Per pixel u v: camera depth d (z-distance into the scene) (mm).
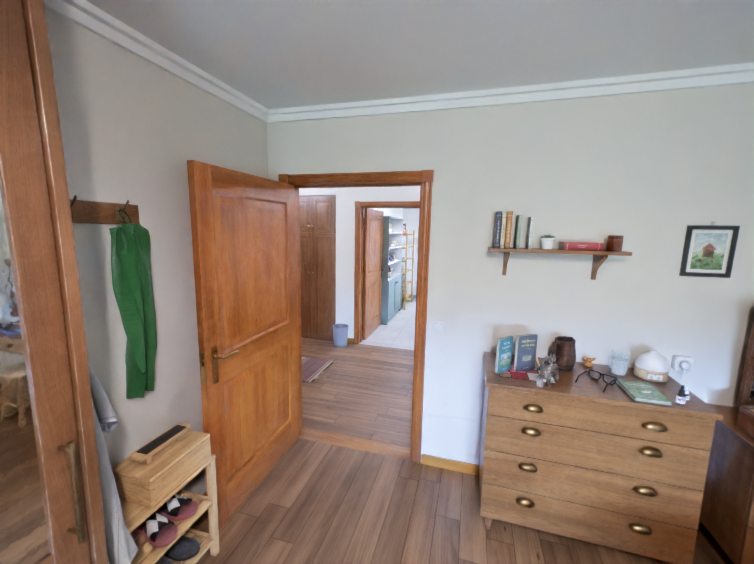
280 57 1750
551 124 2080
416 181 2334
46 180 794
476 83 2015
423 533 2024
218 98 2114
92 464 912
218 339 1902
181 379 1969
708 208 1930
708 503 1936
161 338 1825
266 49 1675
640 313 2090
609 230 2073
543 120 2088
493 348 2360
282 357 2574
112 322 1574
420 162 2321
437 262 2384
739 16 1394
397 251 7335
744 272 1927
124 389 1649
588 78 1939
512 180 2181
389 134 2352
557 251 1978
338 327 5308
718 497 1865
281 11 1383
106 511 1133
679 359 2036
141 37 1572
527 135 2123
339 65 1821
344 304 5293
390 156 2371
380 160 2394
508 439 1896
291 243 2592
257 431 2323
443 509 2199
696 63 1768
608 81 1929
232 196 1955
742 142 1853
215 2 1339
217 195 1845
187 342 1993
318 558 1863
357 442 2863
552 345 2252
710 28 1472
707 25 1451
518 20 1417
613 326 2140
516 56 1703
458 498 2290
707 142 1892
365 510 2179
